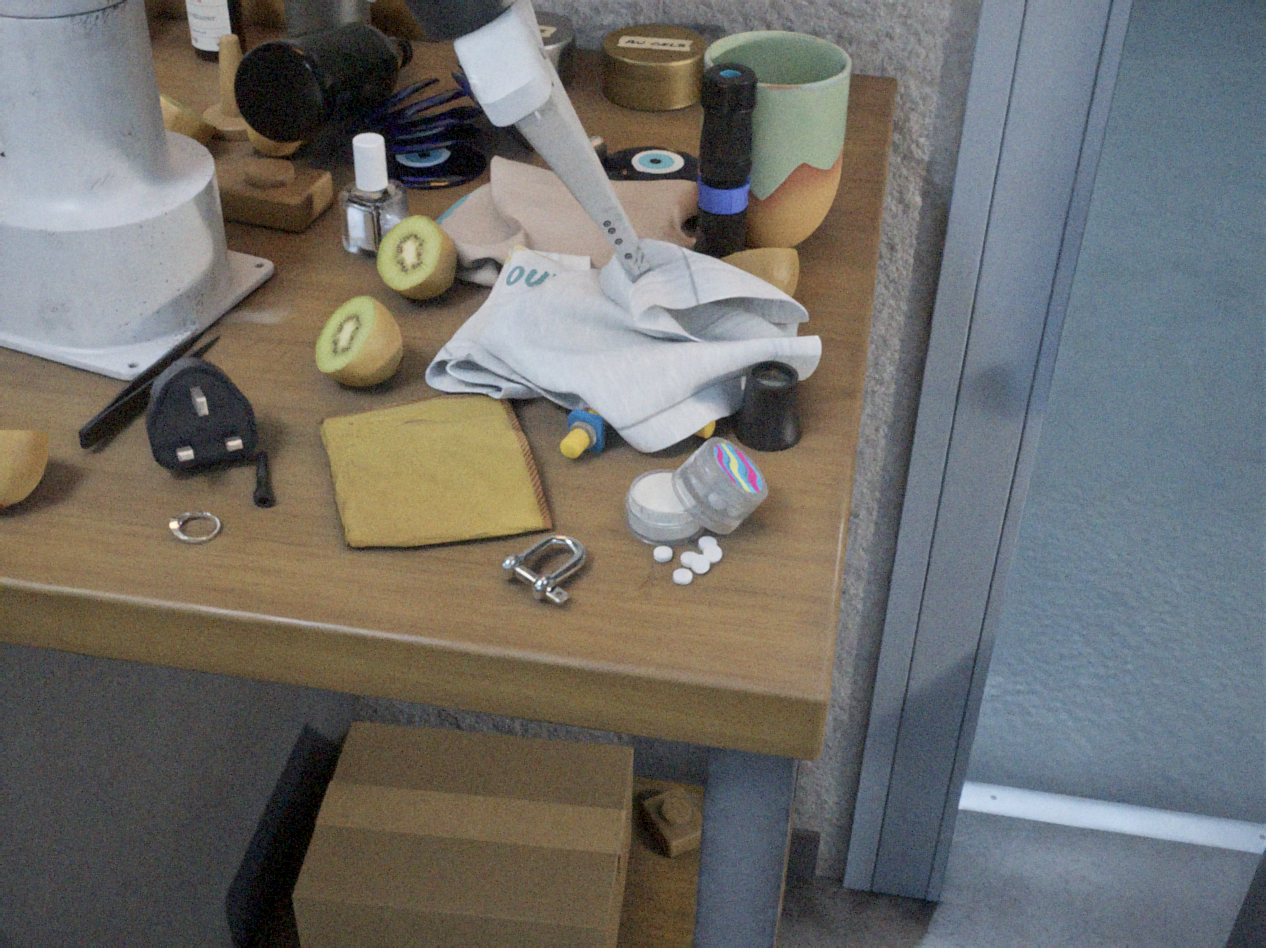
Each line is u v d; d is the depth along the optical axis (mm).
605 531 712
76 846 1024
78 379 802
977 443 1306
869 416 1323
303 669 675
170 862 1182
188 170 823
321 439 765
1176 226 2893
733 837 720
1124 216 2920
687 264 760
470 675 659
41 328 807
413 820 1331
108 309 798
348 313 795
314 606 667
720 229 870
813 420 787
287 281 886
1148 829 1739
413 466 730
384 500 713
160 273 801
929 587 1405
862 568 1421
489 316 840
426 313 861
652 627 662
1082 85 1112
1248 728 1869
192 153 840
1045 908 1652
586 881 1284
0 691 903
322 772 1530
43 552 692
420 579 683
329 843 1310
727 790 702
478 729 1639
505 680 657
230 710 1266
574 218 915
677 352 755
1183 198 2985
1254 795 1785
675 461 756
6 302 806
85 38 739
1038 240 1188
